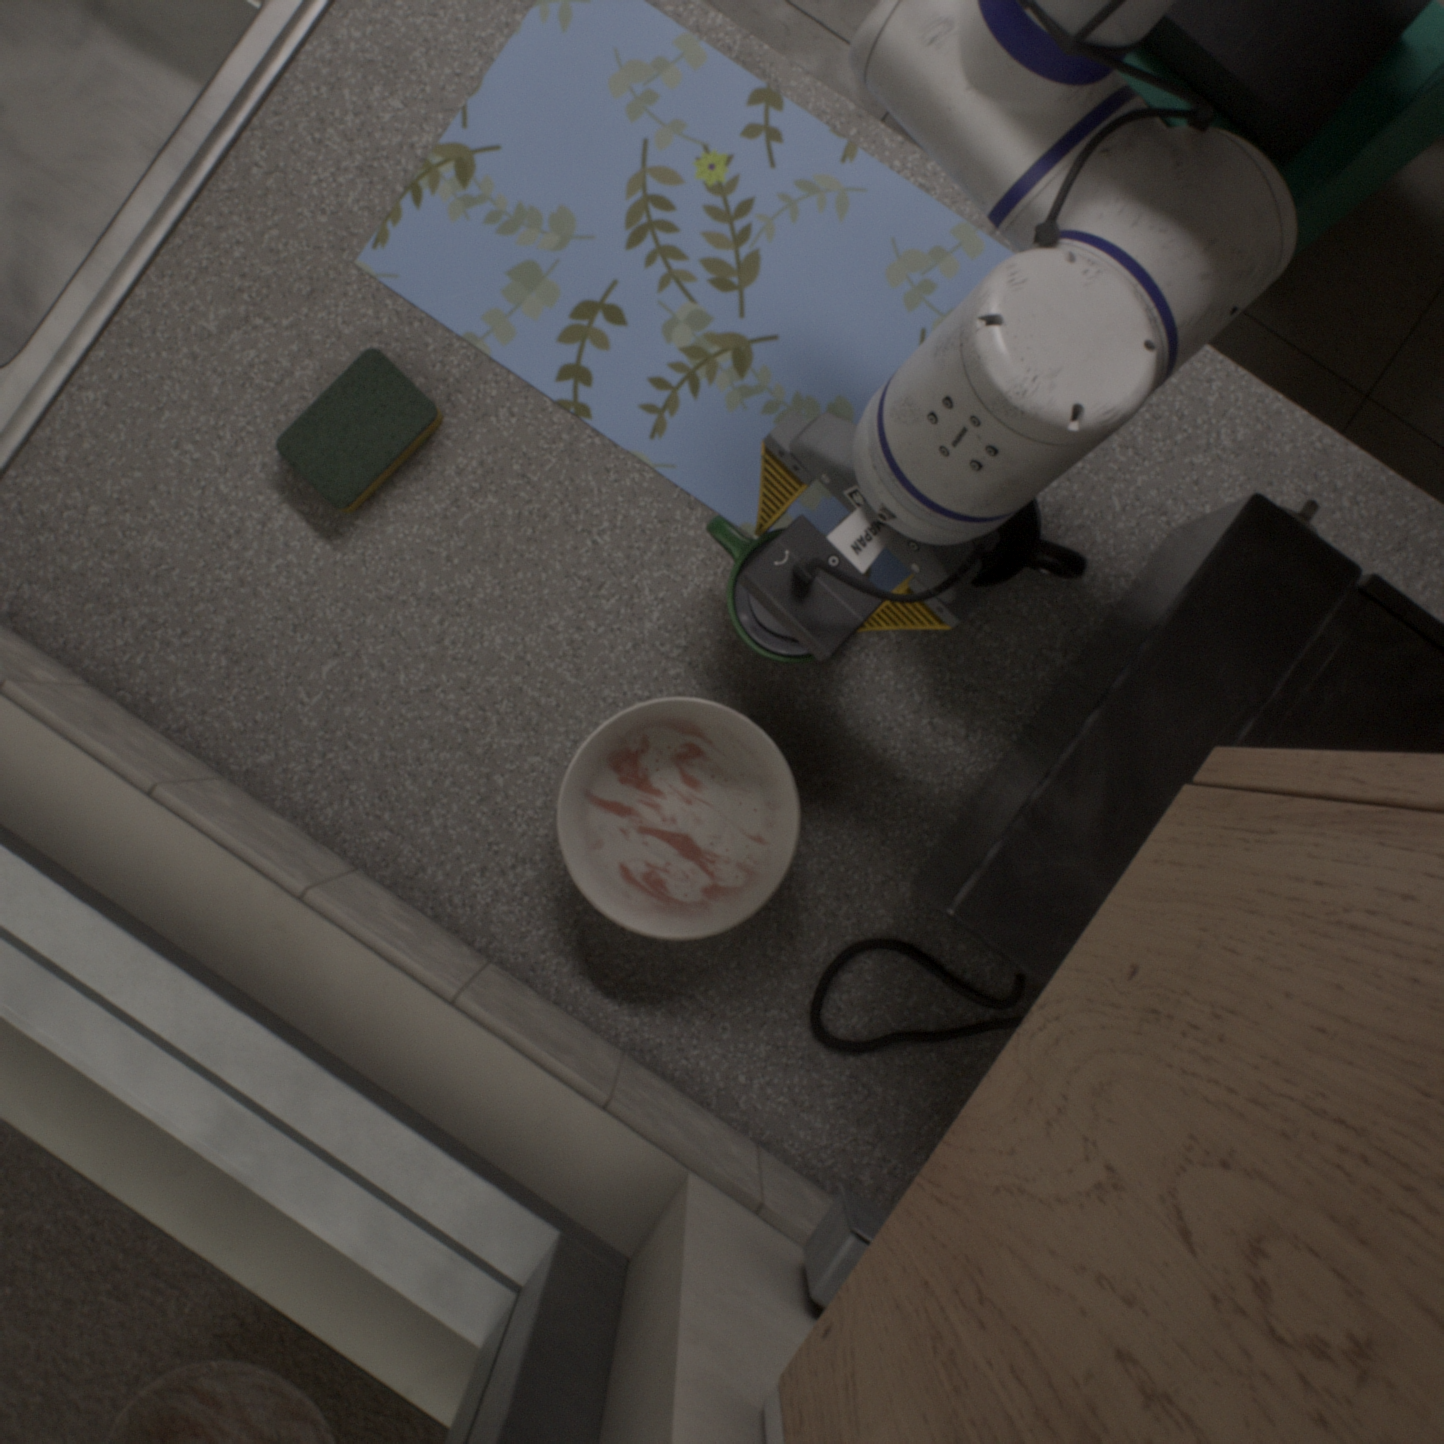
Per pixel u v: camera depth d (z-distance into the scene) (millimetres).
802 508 1447
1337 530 1448
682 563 1447
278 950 1252
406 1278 1203
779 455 1264
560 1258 1153
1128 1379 525
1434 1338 397
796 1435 798
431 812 1444
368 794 1444
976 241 1451
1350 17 2119
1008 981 1441
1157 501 1448
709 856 1435
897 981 1441
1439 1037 483
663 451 1448
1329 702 1205
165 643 1446
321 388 1450
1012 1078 843
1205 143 1131
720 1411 848
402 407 1417
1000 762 1417
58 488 1448
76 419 1449
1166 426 1449
